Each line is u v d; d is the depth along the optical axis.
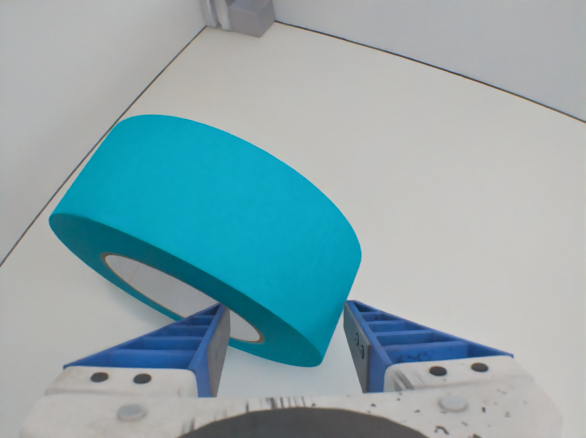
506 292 0.253
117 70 0.324
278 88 0.348
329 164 0.308
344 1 0.339
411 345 0.125
